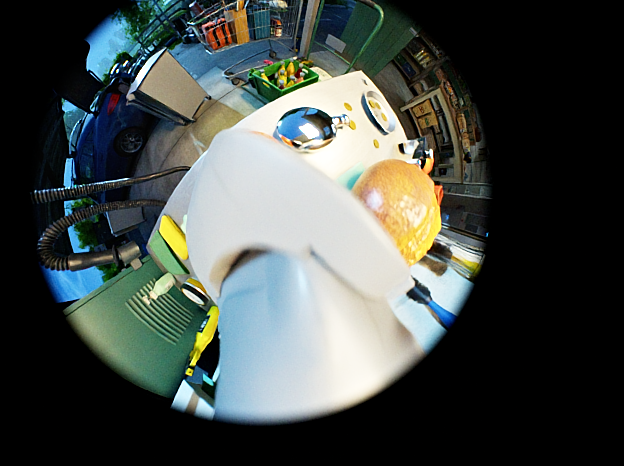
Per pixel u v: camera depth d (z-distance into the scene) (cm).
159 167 120.8
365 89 10.2
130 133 76.1
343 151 14.3
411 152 6.2
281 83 42.3
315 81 44.8
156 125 114.4
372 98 10.1
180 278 24.6
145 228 151.0
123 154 88.9
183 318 18.2
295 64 41.7
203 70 91.3
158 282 17.9
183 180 18.4
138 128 85.6
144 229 153.0
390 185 5.5
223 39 25.2
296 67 44.2
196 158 110.2
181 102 67.3
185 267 22.2
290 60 37.1
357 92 11.1
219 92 96.4
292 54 72.1
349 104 12.2
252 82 60.8
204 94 85.9
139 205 34.0
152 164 123.2
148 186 130.3
